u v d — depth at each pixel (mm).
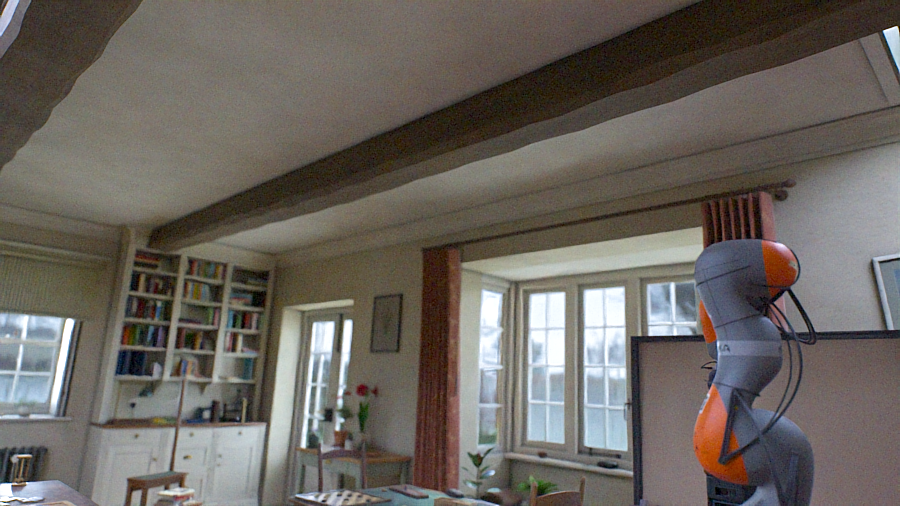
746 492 1701
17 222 5141
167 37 2383
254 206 4165
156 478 4132
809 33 1810
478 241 4373
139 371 5503
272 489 6081
